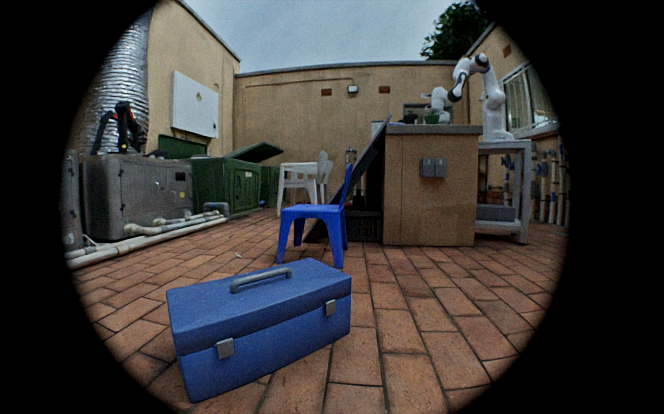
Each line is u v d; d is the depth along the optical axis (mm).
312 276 583
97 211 1430
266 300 459
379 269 1060
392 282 918
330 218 1085
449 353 490
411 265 1103
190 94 3395
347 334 590
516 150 1555
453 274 968
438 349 509
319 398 389
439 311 681
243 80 4896
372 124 4532
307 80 4650
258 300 458
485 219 1520
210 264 1118
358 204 3093
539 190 2295
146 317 623
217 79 4260
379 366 470
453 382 399
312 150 4778
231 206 2619
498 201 3161
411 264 1117
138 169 1617
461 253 1262
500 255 1184
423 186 1414
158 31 2671
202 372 363
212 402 363
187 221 1866
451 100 1464
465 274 959
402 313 684
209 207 2367
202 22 3542
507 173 2798
